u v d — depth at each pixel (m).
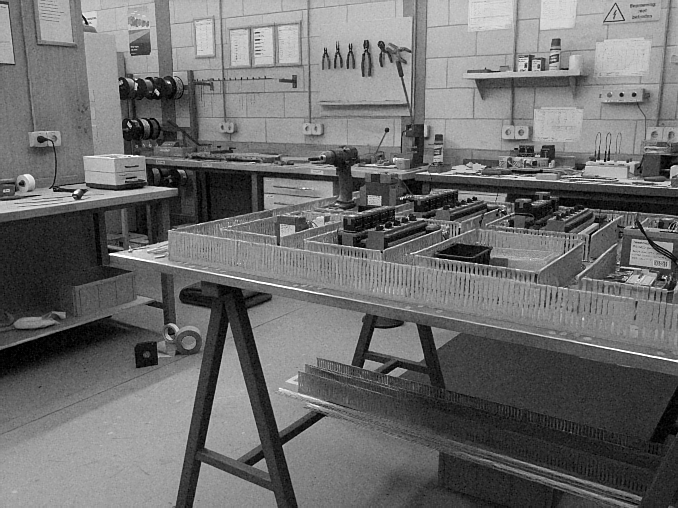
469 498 2.160
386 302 1.364
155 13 5.727
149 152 6.126
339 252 1.558
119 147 5.241
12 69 3.447
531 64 3.898
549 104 3.975
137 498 2.172
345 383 2.159
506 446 1.904
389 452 2.450
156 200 3.526
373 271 1.397
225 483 2.255
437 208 2.090
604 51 3.743
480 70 4.003
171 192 3.530
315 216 2.039
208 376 1.792
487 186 3.595
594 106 3.832
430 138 4.467
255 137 5.354
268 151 5.262
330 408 2.140
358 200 2.353
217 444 2.517
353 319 3.985
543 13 3.892
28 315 3.449
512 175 3.642
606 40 3.726
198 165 4.708
